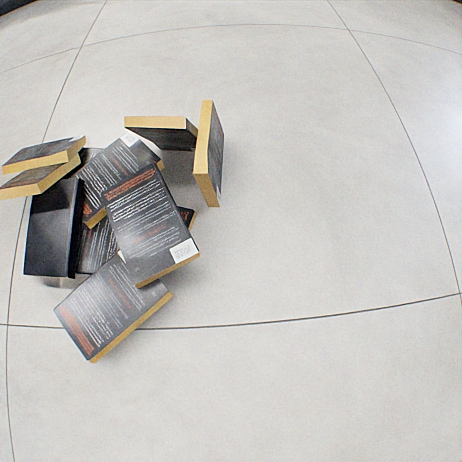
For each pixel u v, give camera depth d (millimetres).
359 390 491
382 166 674
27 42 984
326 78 795
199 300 563
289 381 504
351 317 545
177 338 537
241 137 705
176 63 827
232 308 557
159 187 536
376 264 583
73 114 760
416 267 578
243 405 489
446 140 715
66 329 488
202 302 562
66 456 439
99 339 483
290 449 454
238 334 539
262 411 484
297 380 504
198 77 796
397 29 955
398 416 465
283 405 487
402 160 682
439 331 523
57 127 744
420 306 546
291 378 506
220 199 642
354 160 680
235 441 464
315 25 923
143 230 517
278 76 795
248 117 731
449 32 1009
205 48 855
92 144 712
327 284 570
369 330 533
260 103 750
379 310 547
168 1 1020
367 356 515
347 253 593
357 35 907
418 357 507
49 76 848
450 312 537
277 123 722
